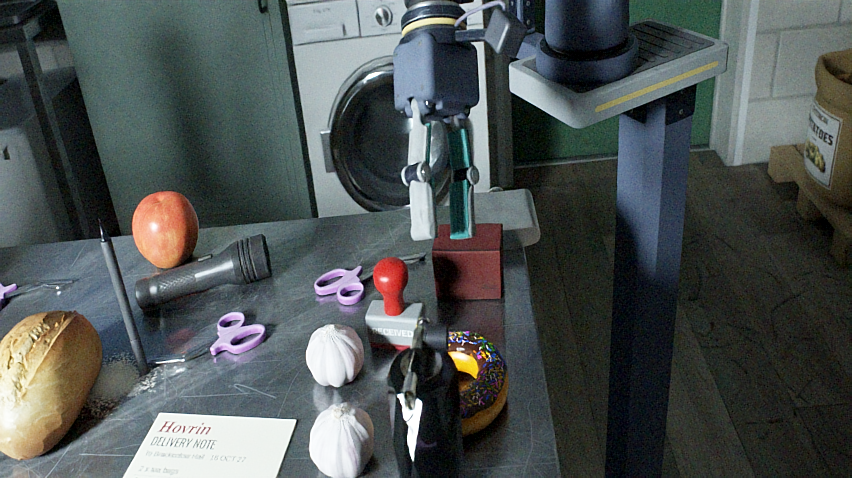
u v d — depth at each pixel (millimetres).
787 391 1826
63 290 878
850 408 1753
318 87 2149
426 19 613
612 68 820
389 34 2075
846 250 2176
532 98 881
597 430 1804
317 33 2049
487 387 602
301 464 606
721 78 2796
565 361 2023
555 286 2311
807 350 1934
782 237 2372
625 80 829
